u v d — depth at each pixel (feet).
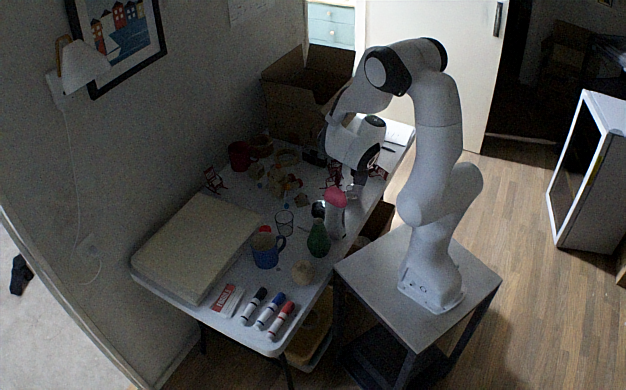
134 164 4.073
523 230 7.652
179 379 5.681
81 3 2.740
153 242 4.395
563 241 7.134
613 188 5.934
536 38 11.101
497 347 5.855
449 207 3.114
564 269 6.846
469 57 8.058
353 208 4.864
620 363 5.187
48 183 3.122
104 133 3.573
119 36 3.263
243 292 4.012
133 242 4.389
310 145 5.701
